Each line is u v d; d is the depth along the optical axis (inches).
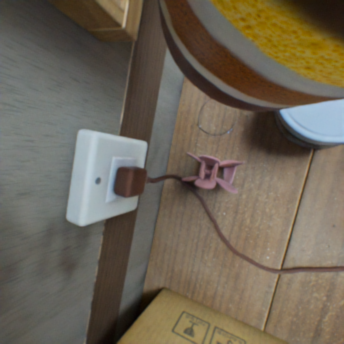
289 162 10.84
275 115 10.18
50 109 6.15
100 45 7.22
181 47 2.45
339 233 10.05
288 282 11.01
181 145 13.31
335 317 10.20
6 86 5.07
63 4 5.30
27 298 6.88
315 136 7.86
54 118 6.32
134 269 13.29
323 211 10.29
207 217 12.73
